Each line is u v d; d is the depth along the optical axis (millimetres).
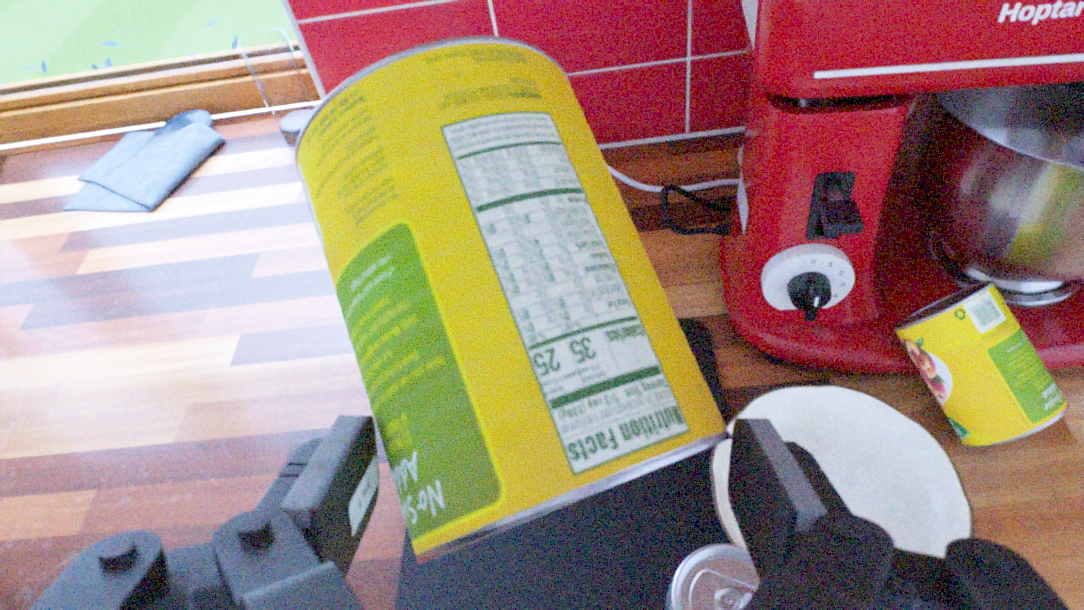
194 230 848
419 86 148
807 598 88
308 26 729
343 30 733
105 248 847
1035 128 620
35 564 571
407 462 140
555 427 127
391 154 145
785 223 536
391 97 148
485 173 142
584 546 519
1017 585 97
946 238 551
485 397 130
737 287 614
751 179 550
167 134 987
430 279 138
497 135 146
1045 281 540
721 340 636
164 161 945
